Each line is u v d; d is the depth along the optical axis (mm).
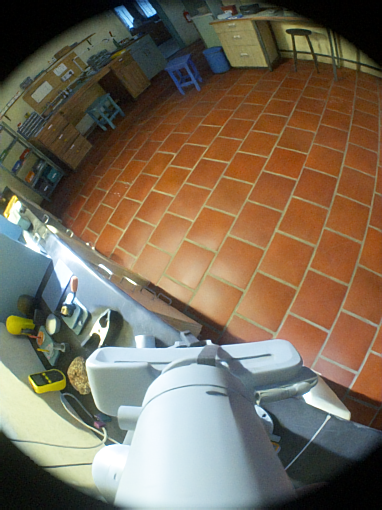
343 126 1426
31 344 717
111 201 2066
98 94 2714
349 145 1355
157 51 2641
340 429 304
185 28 3063
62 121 2112
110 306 619
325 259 1195
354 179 1265
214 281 1409
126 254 1752
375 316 967
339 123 1450
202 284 1431
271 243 1355
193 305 1405
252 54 1879
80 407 539
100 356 193
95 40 2084
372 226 1130
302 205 1358
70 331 650
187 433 75
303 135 1537
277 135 1629
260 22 1494
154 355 211
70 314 632
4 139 1924
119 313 599
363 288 1049
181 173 1840
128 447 204
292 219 1354
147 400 121
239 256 1405
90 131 2977
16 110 1855
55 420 439
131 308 590
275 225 1384
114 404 160
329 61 1739
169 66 1999
